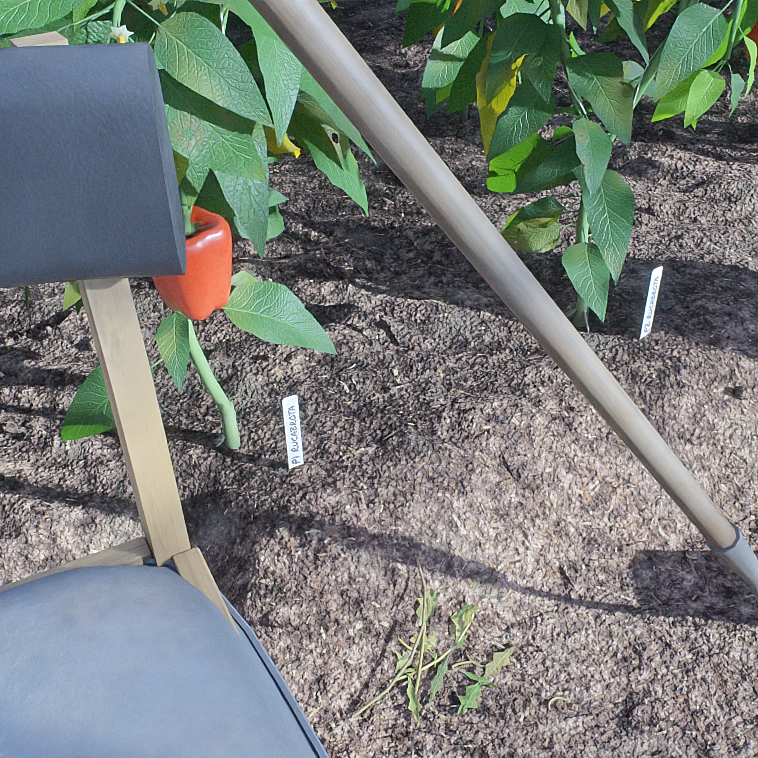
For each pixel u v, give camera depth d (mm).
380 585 1131
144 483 681
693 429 1312
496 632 1133
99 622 640
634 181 1761
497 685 1083
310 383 1322
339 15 2329
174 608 655
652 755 1021
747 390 1332
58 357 1400
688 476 899
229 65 713
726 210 1661
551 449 1247
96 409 1128
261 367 1340
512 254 696
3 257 545
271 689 635
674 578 1188
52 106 500
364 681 1084
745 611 1151
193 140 731
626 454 1270
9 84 494
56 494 1201
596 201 1223
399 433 1231
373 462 1197
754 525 1249
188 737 580
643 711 1059
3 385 1331
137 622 641
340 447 1220
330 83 579
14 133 505
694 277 1490
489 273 694
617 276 1216
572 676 1088
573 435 1266
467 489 1197
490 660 1106
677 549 1224
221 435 1228
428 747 1030
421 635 1115
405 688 1081
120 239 546
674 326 1391
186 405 1299
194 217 960
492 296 1481
